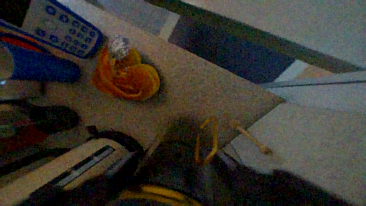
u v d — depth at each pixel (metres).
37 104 0.309
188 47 0.702
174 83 0.214
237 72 0.686
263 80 0.670
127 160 0.081
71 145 0.330
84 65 0.243
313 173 0.090
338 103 0.119
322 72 0.845
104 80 0.197
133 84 0.180
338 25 0.156
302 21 0.162
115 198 0.063
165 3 0.210
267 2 0.164
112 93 0.202
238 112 0.205
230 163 0.070
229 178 0.067
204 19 0.208
